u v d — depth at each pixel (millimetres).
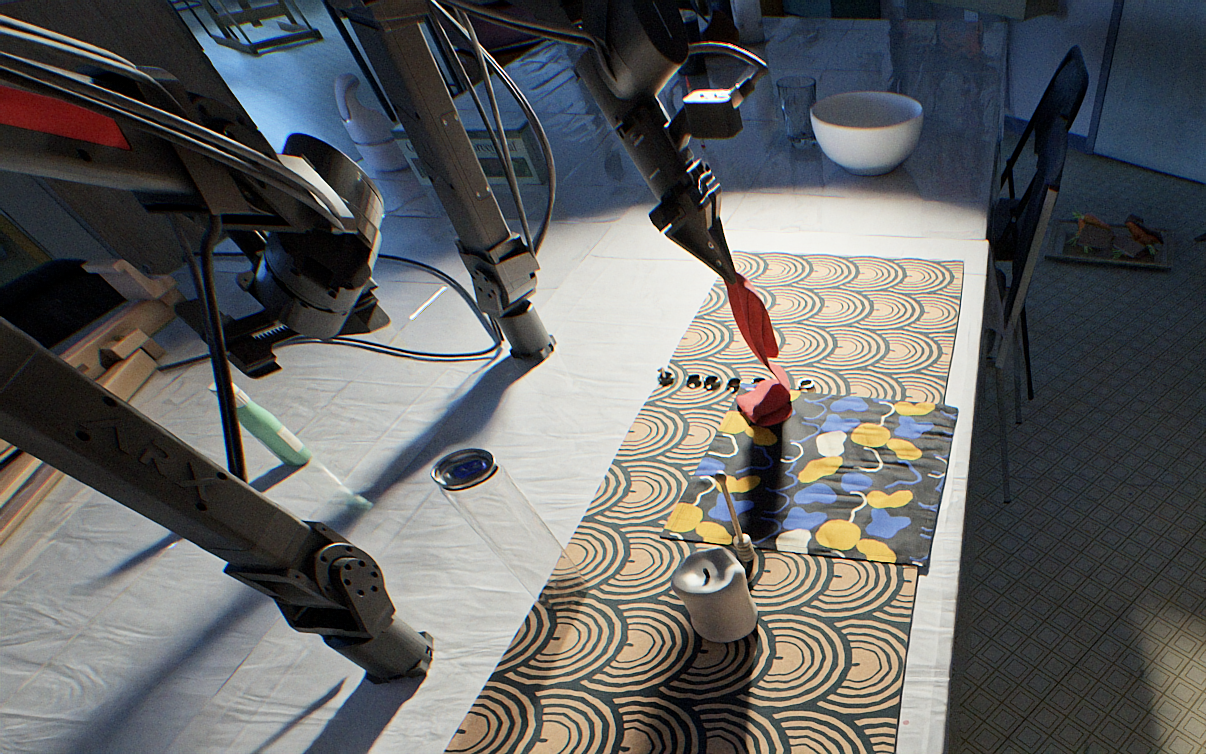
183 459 389
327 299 487
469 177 684
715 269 665
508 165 661
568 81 1554
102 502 712
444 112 638
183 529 413
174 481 385
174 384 840
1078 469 1883
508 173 701
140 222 1835
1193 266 2583
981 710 1424
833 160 1189
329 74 4105
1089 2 2858
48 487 720
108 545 674
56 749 539
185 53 1727
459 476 485
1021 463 1900
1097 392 2100
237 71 4154
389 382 839
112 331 822
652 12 491
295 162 438
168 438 381
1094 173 3123
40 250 1731
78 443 343
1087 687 1457
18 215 1672
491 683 568
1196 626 1553
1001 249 1699
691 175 588
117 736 545
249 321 501
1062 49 3045
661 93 1498
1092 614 1576
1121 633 1543
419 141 646
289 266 461
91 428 346
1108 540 1719
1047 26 3023
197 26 4799
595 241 1063
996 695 1446
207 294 438
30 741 543
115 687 573
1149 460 1904
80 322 965
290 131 3522
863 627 601
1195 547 1702
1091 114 3146
